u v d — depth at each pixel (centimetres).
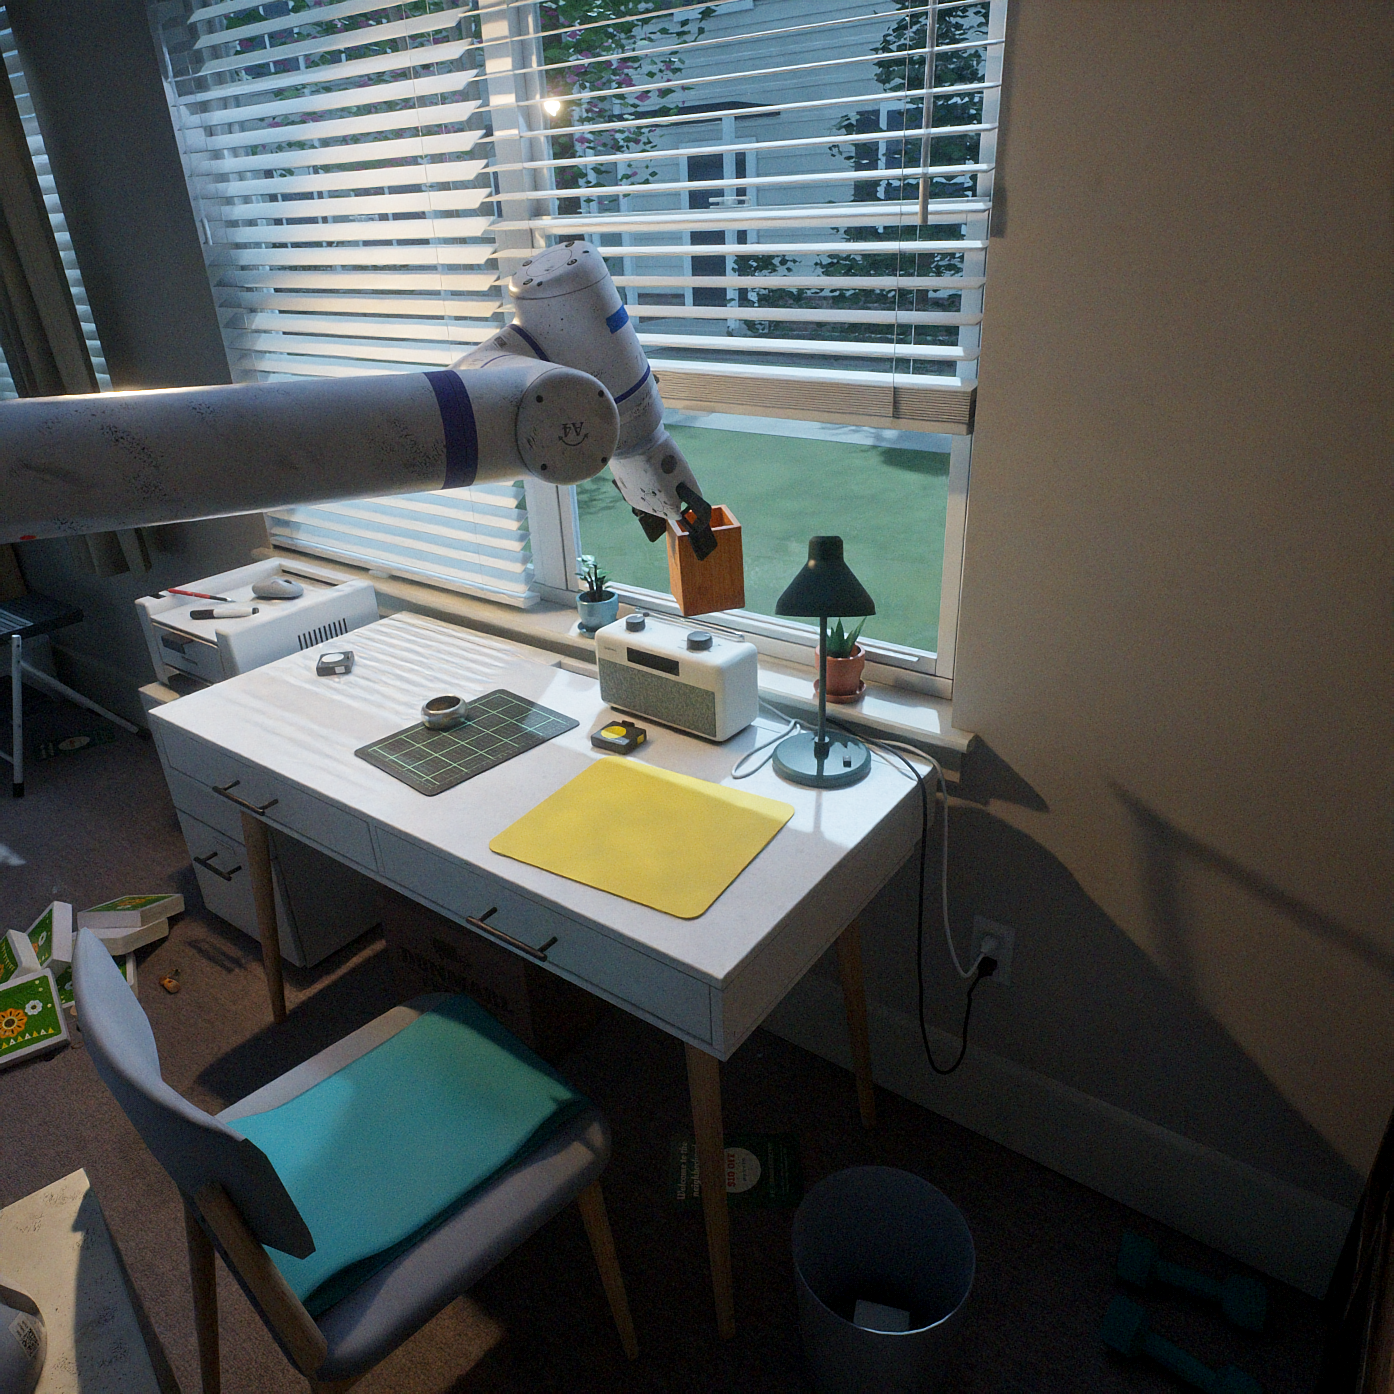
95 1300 97.8
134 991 218.5
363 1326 106.0
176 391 74.3
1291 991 136.4
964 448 144.1
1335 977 132.1
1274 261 107.3
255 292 222.1
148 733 330.7
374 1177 120.7
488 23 164.7
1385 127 98.0
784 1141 179.3
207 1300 135.0
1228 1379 134.6
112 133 224.7
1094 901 149.3
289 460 76.3
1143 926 146.0
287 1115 130.1
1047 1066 166.2
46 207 256.9
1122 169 112.4
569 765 155.1
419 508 210.7
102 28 212.7
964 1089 177.3
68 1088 197.0
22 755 324.7
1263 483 115.7
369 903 232.9
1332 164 101.4
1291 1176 146.9
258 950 232.4
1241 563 120.2
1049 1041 164.0
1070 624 135.6
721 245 150.4
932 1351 125.5
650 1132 182.3
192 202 217.3
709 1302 153.5
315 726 170.6
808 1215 140.3
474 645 200.2
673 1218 166.5
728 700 155.4
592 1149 125.2
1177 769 134.3
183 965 228.7
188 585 217.5
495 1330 150.9
